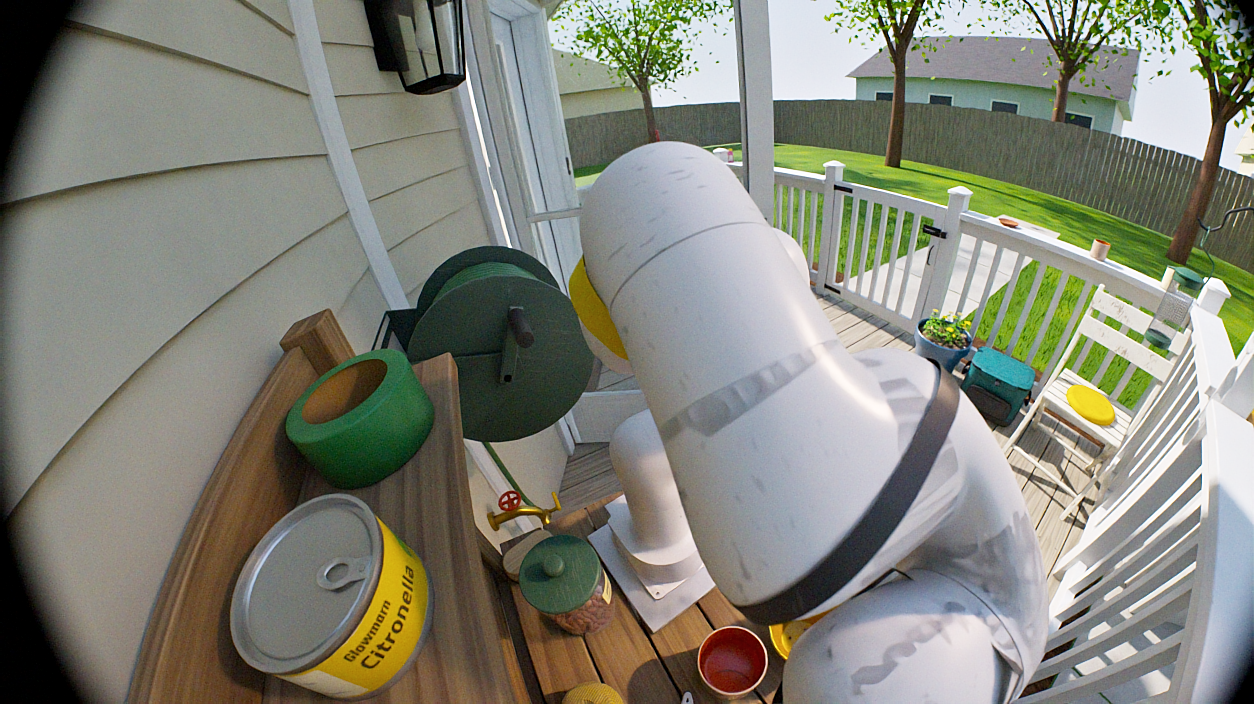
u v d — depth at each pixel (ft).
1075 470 3.888
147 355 0.387
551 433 5.275
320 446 0.564
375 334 1.844
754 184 3.642
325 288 1.356
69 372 0.209
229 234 0.730
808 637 0.370
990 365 4.999
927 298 6.535
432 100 2.684
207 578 0.299
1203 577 0.636
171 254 0.490
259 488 0.502
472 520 0.633
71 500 0.170
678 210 0.410
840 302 8.936
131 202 0.368
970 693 0.227
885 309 7.604
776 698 0.441
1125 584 2.337
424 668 0.370
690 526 0.402
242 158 0.804
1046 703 1.356
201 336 0.574
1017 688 0.239
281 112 1.108
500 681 0.376
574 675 1.278
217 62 0.620
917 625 0.307
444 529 0.567
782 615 0.308
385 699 0.325
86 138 0.223
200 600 0.268
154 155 0.418
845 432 0.326
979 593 0.317
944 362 5.655
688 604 1.493
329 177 1.635
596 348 0.746
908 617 0.321
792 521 0.308
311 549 0.389
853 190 7.226
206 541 0.328
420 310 2.216
